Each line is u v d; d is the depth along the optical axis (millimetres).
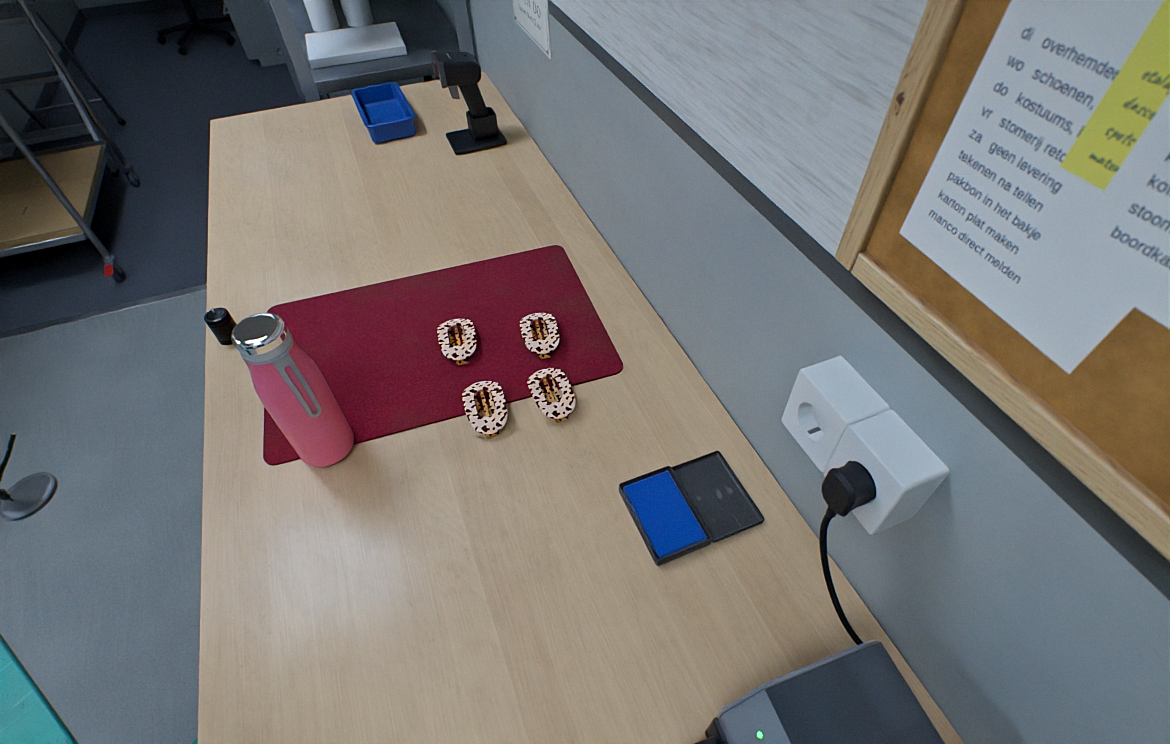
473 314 961
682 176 754
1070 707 444
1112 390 336
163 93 3615
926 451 496
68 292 2406
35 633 1524
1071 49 305
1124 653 391
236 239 1110
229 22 4396
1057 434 366
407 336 930
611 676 609
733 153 636
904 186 426
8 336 2239
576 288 1000
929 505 518
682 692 598
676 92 707
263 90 3625
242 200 1196
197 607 1563
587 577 677
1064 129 319
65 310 2334
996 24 336
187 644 1502
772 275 635
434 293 996
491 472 770
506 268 1037
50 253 2578
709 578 674
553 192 1200
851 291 529
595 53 890
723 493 742
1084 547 395
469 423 822
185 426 1954
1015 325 378
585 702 593
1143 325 312
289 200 1194
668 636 634
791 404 591
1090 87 302
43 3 3881
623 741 571
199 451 1888
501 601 660
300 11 1855
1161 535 327
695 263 791
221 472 775
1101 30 290
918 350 477
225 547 706
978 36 347
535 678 608
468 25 1554
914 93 388
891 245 454
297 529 721
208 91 3625
